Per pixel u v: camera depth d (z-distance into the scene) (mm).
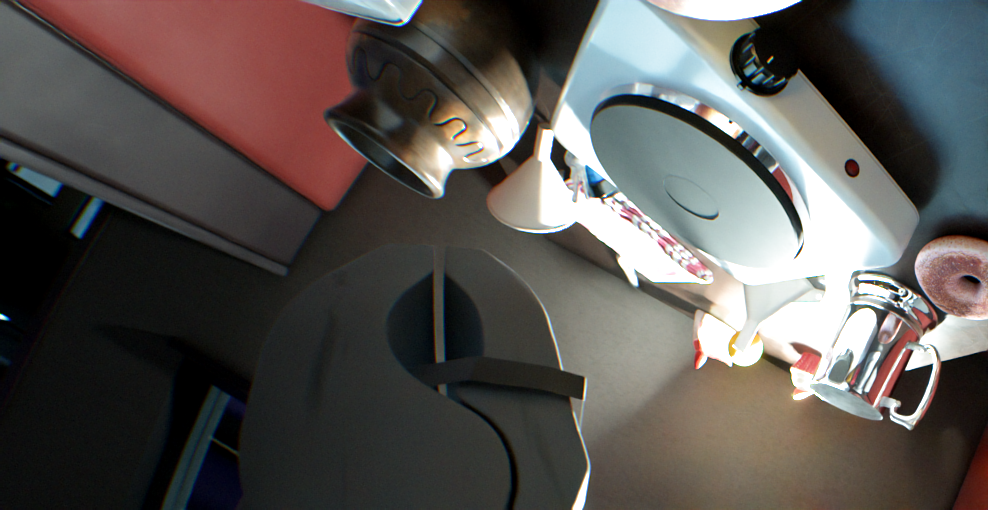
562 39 268
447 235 704
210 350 480
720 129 242
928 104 244
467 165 279
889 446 1145
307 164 470
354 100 188
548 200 434
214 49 256
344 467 53
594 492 853
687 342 936
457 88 218
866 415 522
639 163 295
